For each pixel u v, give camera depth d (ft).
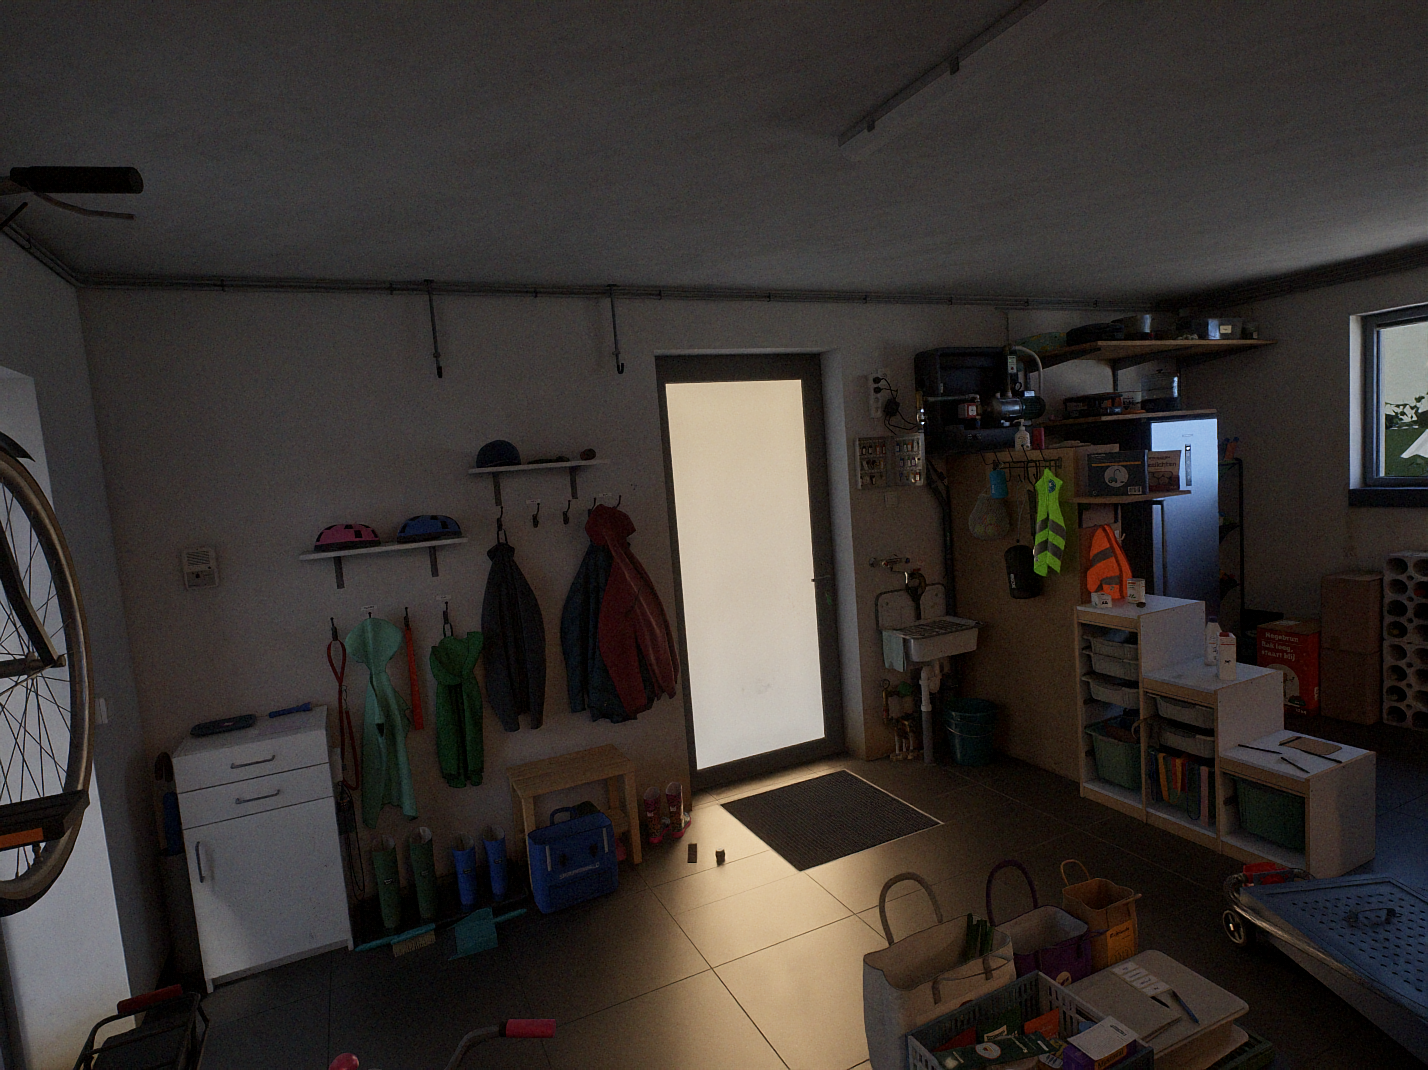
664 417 13.001
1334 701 14.620
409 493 10.794
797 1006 8.104
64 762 7.755
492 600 11.085
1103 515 12.489
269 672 10.183
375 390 10.542
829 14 4.996
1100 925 7.761
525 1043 7.882
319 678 10.438
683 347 12.410
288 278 10.024
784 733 14.393
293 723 9.693
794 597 14.329
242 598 10.009
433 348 10.827
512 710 11.097
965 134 7.102
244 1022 8.537
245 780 9.087
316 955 9.676
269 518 10.090
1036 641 13.272
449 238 8.918
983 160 7.791
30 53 4.735
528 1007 8.416
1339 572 14.863
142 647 9.584
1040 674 13.272
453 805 11.269
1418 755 12.821
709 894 10.349
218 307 9.733
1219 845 10.344
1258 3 5.270
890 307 14.075
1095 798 12.089
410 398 10.735
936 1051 6.359
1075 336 14.248
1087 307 16.193
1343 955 7.352
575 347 11.672
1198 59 6.007
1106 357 15.971
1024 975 7.346
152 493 9.545
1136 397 15.402
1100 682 11.723
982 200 9.073
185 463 9.672
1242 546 16.779
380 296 10.508
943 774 13.549
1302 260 13.991
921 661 13.566
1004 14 5.158
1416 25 5.745
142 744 9.549
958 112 6.621
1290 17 5.487
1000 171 8.147
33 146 5.922
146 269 9.178
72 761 4.454
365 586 10.618
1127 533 14.879
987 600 14.200
